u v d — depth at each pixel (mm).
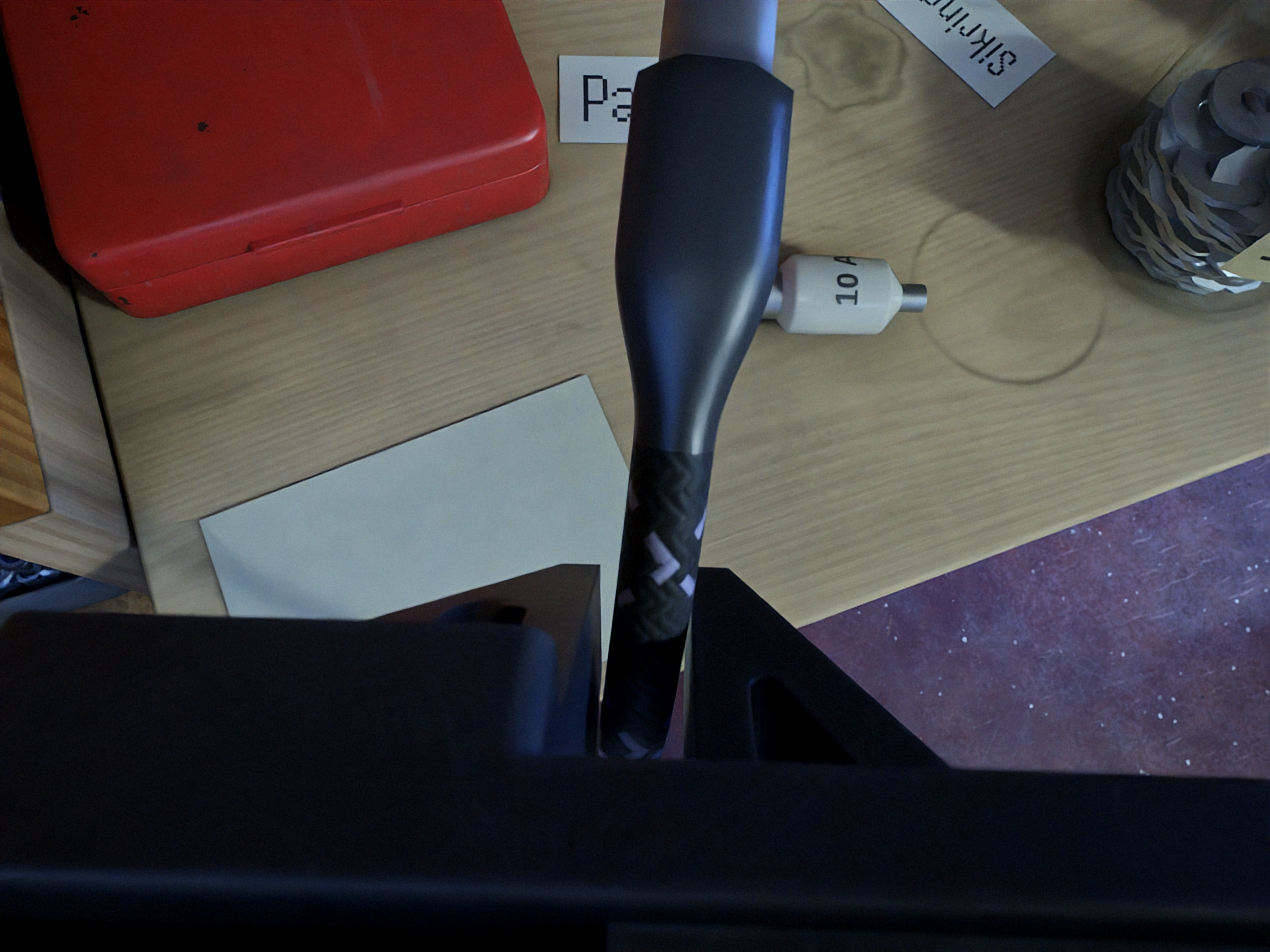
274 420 259
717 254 80
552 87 289
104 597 358
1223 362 279
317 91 243
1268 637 1187
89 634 53
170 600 245
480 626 54
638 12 298
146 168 235
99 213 231
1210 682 1168
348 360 264
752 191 81
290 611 246
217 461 255
